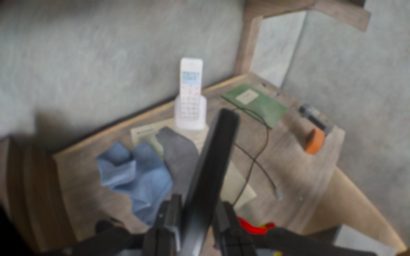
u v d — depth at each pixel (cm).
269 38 79.8
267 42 80.7
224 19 51.2
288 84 133.1
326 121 46.5
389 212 48.3
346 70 85.1
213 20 48.3
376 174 69.5
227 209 8.0
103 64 30.7
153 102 50.0
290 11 48.8
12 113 10.2
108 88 35.1
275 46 90.0
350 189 84.4
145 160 29.9
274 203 27.7
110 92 36.1
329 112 104.4
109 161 27.7
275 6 44.9
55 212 9.9
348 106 89.4
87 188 21.1
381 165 66.3
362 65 73.6
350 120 89.5
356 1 24.2
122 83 37.8
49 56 17.6
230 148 8.9
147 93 46.3
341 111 95.2
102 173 23.9
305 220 24.0
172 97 55.3
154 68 43.4
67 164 22.9
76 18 19.3
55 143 25.8
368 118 76.3
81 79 27.5
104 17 24.6
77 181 21.1
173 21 38.8
